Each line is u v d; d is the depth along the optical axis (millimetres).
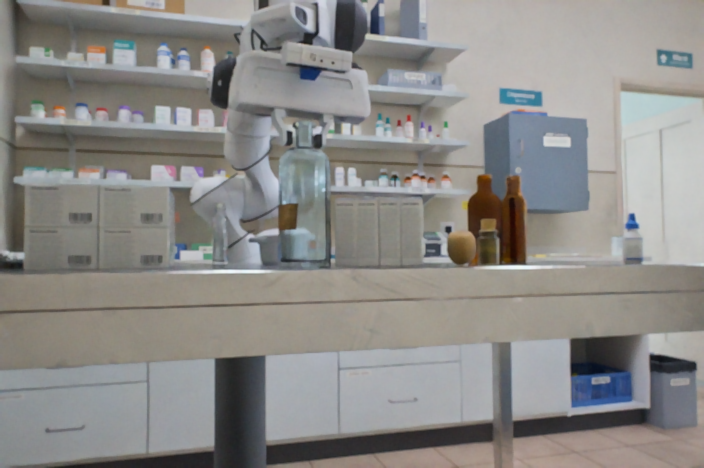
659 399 2954
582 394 2930
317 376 2477
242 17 2947
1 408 2136
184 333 627
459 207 3252
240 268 701
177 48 2850
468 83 3300
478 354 2698
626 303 794
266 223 2940
